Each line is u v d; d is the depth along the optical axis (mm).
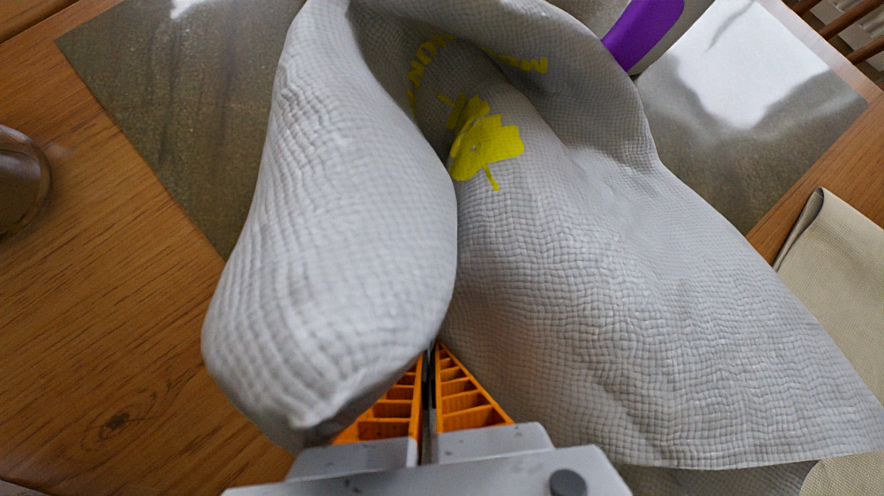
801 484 174
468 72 179
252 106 200
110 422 166
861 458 181
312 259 56
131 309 176
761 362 128
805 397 127
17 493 153
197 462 165
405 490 53
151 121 195
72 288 176
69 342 172
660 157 211
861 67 1070
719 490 173
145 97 197
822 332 144
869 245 199
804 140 220
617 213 145
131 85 198
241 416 170
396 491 53
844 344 193
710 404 115
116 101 196
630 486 132
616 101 182
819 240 200
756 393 122
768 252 205
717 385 118
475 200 131
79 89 197
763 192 211
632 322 113
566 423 119
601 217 132
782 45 233
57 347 171
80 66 199
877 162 222
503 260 120
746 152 216
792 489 173
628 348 112
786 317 140
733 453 115
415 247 64
